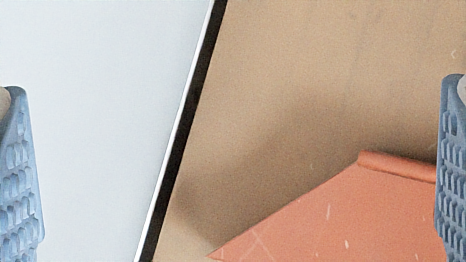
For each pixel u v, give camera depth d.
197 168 0.560
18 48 0.434
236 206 0.553
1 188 0.165
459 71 0.529
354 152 0.539
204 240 0.556
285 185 0.547
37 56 0.446
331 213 0.519
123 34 0.499
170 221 0.561
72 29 0.463
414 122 0.533
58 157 0.478
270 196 0.548
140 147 0.539
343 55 0.545
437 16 0.535
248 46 0.559
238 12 0.563
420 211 0.507
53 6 0.447
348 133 0.541
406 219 0.509
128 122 0.522
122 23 0.496
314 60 0.549
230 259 0.530
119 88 0.508
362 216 0.514
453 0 0.533
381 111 0.537
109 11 0.484
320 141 0.544
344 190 0.518
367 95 0.540
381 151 0.536
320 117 0.545
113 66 0.499
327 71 0.547
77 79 0.476
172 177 0.576
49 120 0.465
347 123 0.541
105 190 0.519
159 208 0.572
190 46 0.558
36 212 0.190
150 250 0.575
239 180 0.554
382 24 0.542
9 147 0.172
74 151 0.487
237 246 0.529
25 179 0.180
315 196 0.521
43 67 0.451
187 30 0.551
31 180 0.184
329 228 0.518
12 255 0.174
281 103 0.552
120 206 0.536
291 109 0.550
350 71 0.544
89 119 0.492
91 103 0.490
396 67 0.538
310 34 0.551
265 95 0.554
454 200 0.176
